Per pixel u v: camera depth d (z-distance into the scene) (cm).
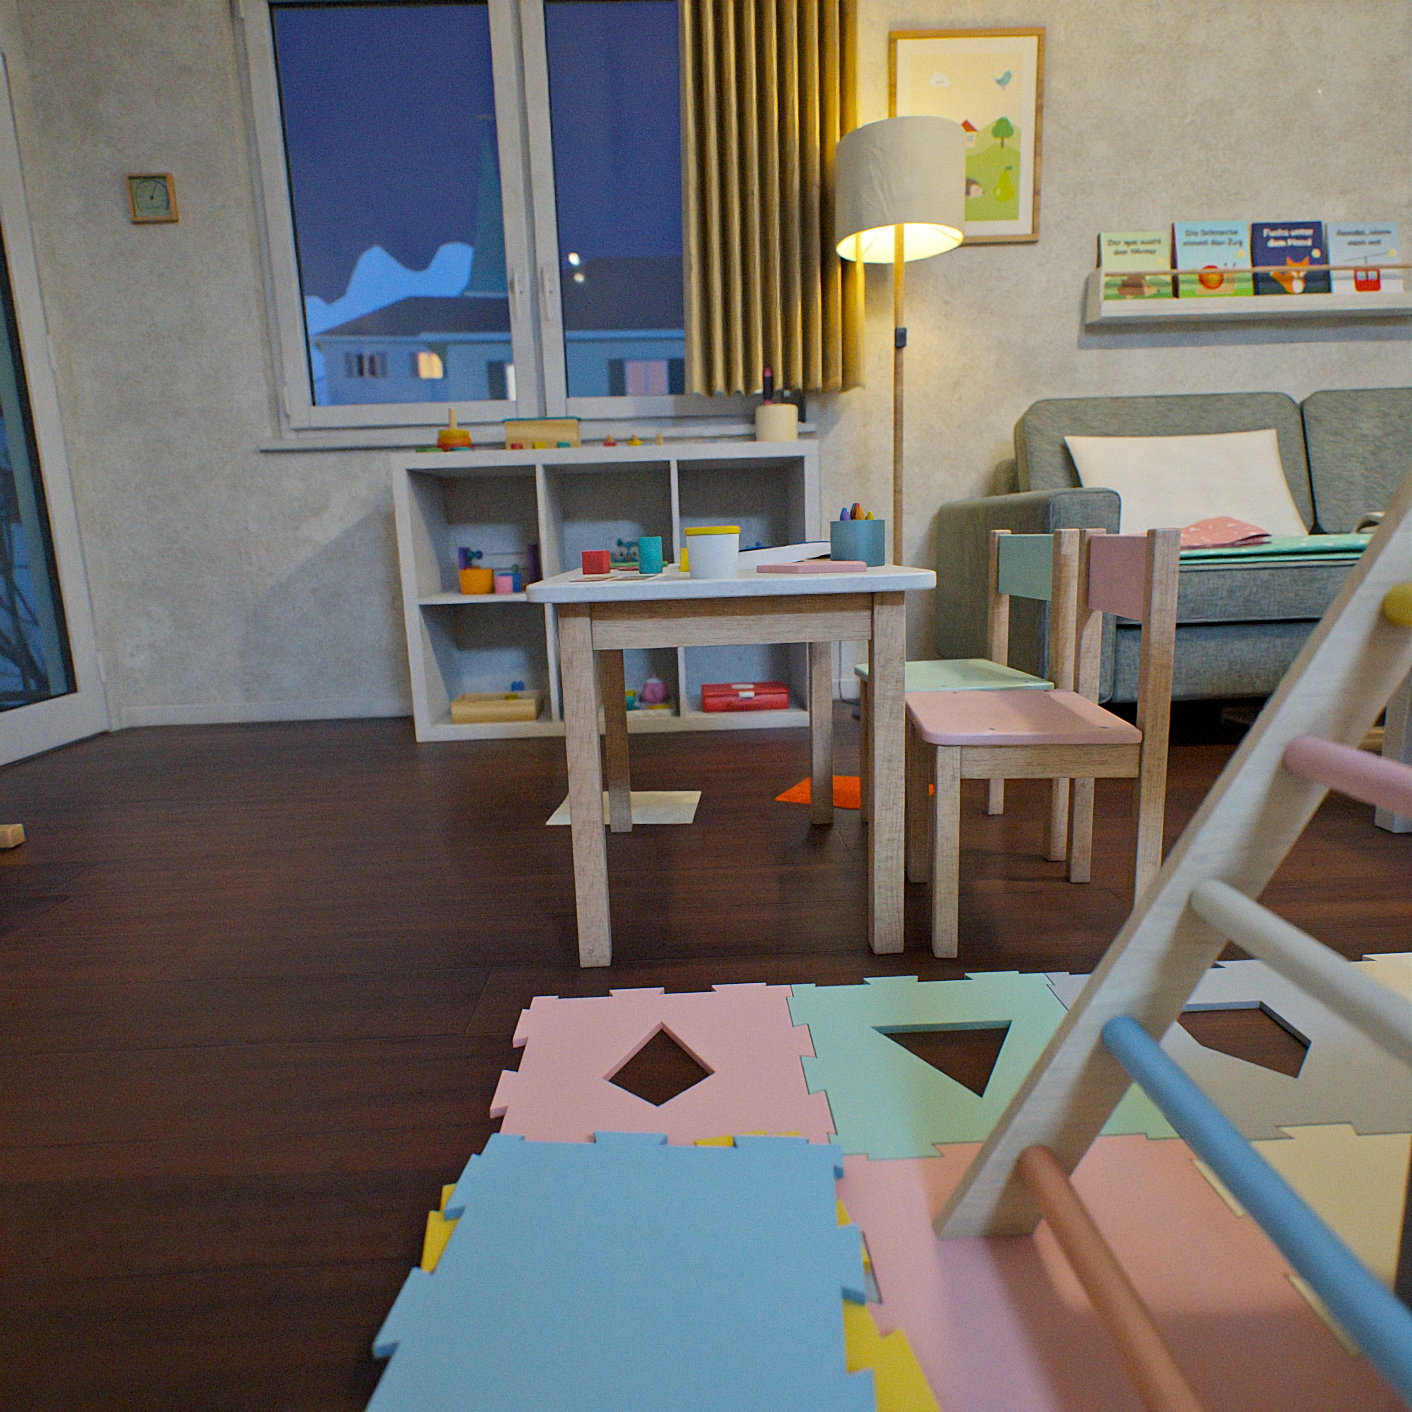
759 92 255.5
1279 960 54.0
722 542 104.9
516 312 268.0
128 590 279.9
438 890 142.5
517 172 265.5
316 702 286.8
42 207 257.3
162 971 118.2
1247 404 251.8
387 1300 65.5
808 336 262.8
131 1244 71.7
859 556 122.3
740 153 258.5
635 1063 93.9
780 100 255.5
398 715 288.4
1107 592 120.3
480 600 243.8
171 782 215.3
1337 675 60.8
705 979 111.1
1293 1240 45.1
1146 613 105.3
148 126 256.5
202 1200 76.3
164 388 269.5
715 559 105.2
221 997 110.8
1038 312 272.9
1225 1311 61.0
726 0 241.0
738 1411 53.1
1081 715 115.4
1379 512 248.1
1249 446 242.3
